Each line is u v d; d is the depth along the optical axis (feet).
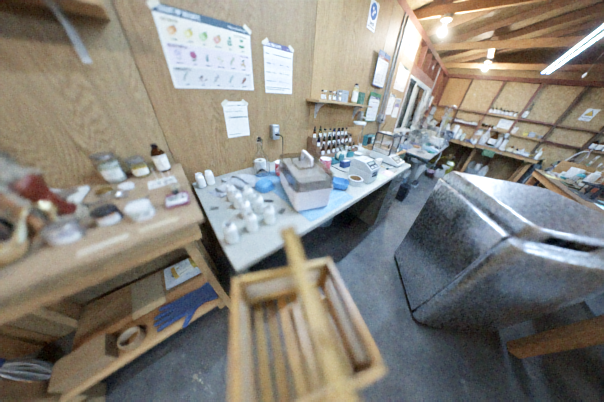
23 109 1.317
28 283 0.841
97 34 1.419
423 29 5.726
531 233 1.580
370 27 3.937
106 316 2.267
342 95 4.224
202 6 1.847
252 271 4.168
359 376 0.777
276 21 2.516
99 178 1.980
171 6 1.669
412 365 2.684
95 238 1.192
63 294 1.054
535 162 8.311
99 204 1.561
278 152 4.117
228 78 2.523
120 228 1.317
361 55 4.262
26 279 0.854
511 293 2.018
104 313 2.295
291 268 1.336
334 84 4.176
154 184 1.999
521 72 8.483
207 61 2.208
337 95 4.318
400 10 4.344
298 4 2.581
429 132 10.607
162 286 2.804
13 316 0.897
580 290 1.744
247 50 2.480
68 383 1.539
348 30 3.554
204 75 2.277
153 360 2.410
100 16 1.335
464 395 2.321
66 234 1.082
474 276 2.141
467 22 5.764
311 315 0.625
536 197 2.261
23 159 1.447
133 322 2.269
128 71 1.713
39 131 1.447
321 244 5.185
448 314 2.748
